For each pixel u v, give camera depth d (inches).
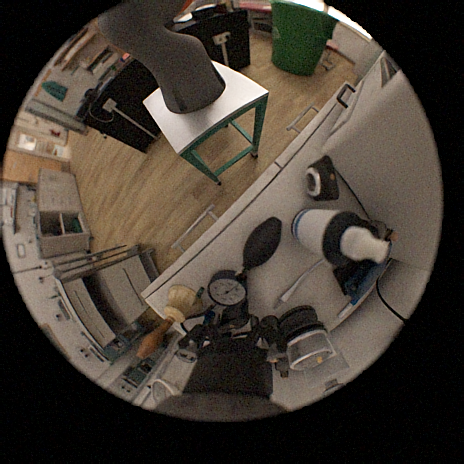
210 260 8.29
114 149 49.05
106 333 10.22
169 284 8.83
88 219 52.72
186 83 9.94
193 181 39.73
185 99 11.93
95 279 18.92
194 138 13.65
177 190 40.64
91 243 51.90
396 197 2.58
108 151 50.25
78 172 59.44
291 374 3.62
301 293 6.94
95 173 52.21
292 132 34.55
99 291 18.78
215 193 38.32
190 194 39.74
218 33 18.03
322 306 6.39
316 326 4.34
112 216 47.01
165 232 40.99
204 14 9.84
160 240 41.30
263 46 36.89
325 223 3.89
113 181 47.66
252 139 28.92
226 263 8.08
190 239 39.23
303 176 7.38
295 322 5.74
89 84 38.33
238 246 7.99
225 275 7.10
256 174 36.35
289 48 22.04
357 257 2.38
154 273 36.57
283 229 7.52
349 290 5.06
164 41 4.51
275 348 3.09
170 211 40.85
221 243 8.20
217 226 8.36
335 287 6.33
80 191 56.75
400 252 2.76
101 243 49.13
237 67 36.51
